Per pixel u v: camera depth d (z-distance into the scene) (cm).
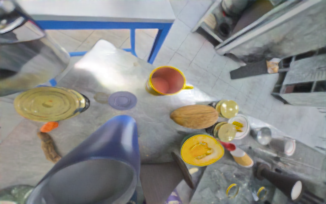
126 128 13.7
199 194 35.0
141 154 27.9
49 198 6.6
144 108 28.1
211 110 24.7
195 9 139.0
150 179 20.4
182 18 131.8
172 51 126.9
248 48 129.3
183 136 32.7
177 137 31.9
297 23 88.7
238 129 37.9
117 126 13.5
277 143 45.7
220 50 146.4
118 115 23.3
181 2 131.1
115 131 11.4
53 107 16.1
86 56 23.3
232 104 31.0
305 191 41.0
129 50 89.6
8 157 19.0
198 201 34.6
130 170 10.4
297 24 89.3
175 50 128.4
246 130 41.6
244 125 41.9
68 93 16.7
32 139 20.2
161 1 27.2
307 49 106.1
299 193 38.4
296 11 80.7
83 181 9.5
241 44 125.6
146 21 27.0
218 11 130.3
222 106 29.3
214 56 151.8
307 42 100.0
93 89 23.8
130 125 16.3
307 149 59.2
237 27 141.2
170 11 28.2
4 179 18.9
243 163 36.1
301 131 258.1
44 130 19.2
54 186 7.4
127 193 7.7
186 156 27.2
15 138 19.3
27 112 15.0
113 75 25.3
